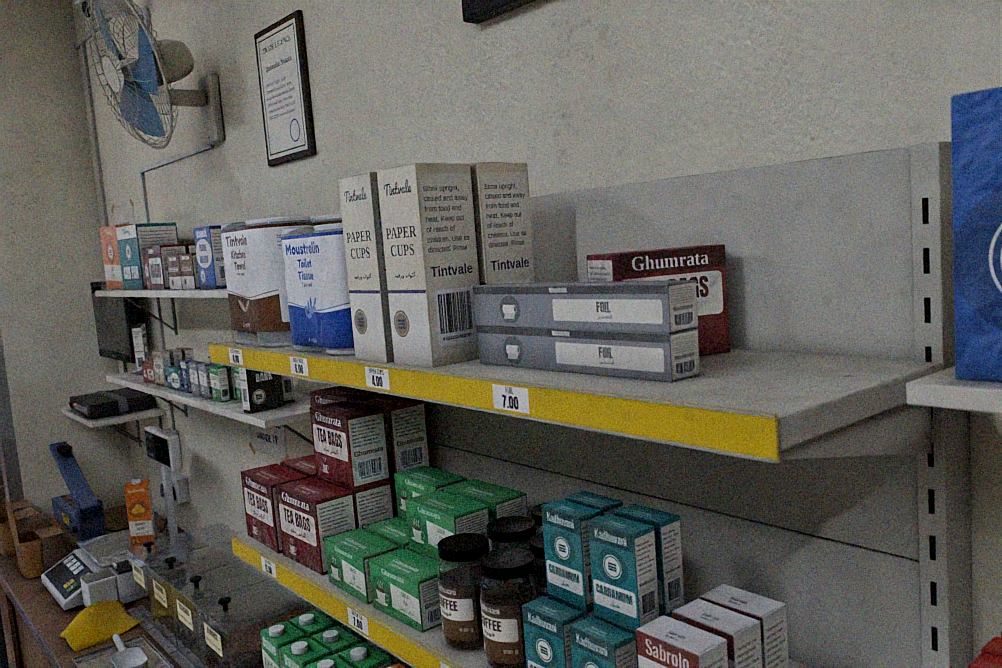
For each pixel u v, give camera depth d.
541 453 1.375
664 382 0.865
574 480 1.322
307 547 1.465
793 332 0.991
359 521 1.479
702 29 1.096
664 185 1.110
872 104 0.938
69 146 3.329
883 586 0.945
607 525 0.935
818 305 0.962
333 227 1.263
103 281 3.166
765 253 1.006
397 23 1.624
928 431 0.867
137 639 2.191
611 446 1.249
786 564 1.040
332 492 1.468
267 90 2.059
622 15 1.195
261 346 1.507
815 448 0.733
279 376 1.960
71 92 3.326
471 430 1.518
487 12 1.368
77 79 3.338
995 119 0.627
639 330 0.887
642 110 1.189
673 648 0.824
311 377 1.305
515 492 1.319
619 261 0.972
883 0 0.914
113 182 3.198
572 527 0.983
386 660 1.542
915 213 0.855
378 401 1.574
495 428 1.462
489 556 1.089
